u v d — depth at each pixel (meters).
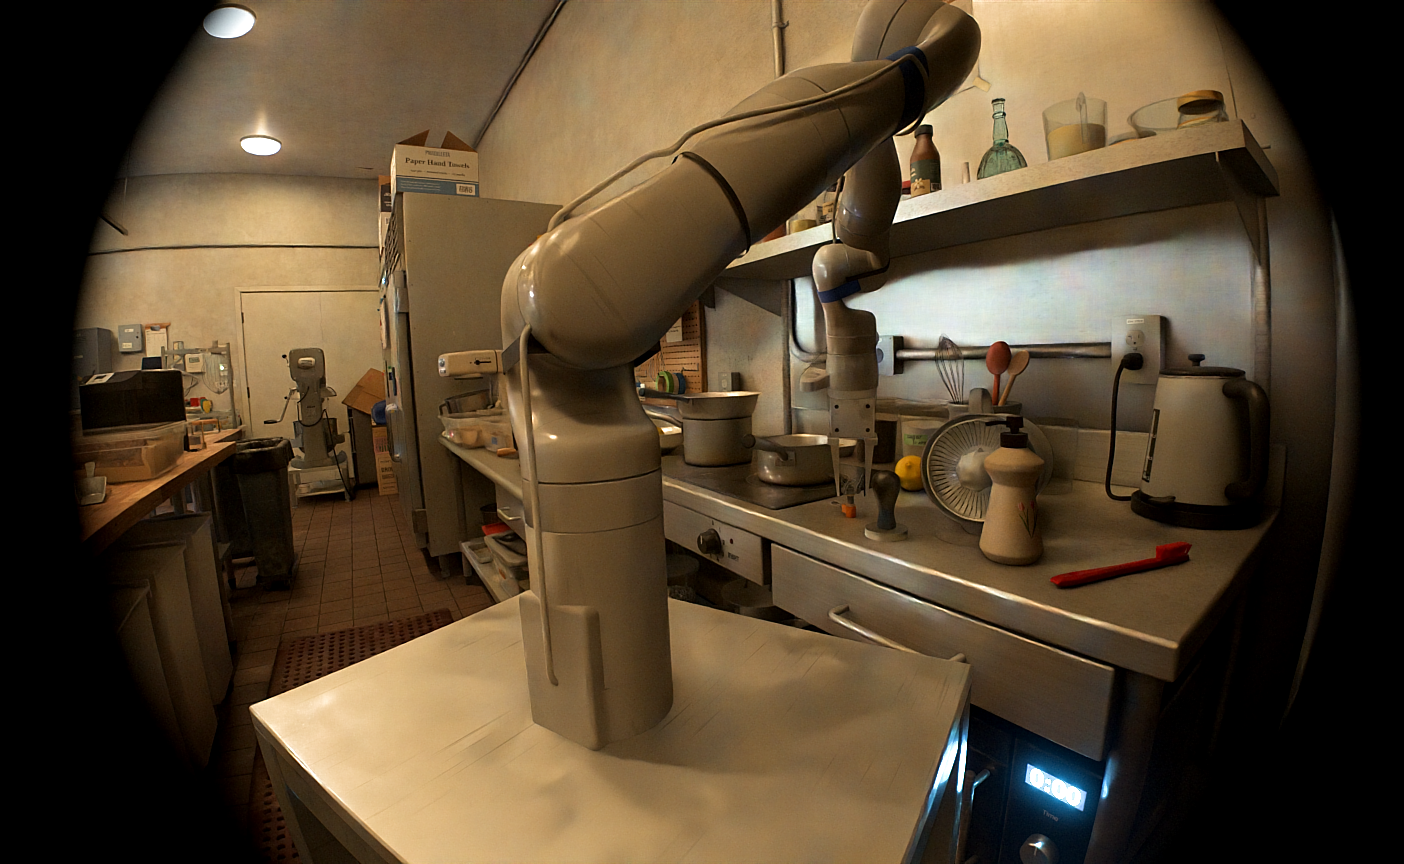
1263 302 0.731
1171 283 0.913
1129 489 0.940
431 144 5.194
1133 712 0.480
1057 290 1.089
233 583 2.824
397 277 2.821
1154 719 0.475
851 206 0.661
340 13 2.971
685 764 0.324
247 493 2.705
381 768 0.314
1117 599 0.526
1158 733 0.593
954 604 0.619
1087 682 0.499
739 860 0.252
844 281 0.758
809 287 1.684
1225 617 0.867
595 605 0.337
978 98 1.178
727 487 1.089
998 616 0.574
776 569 0.892
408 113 4.475
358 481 5.427
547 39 3.452
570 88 3.163
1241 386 0.659
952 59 0.460
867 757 0.322
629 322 0.321
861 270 0.752
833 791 0.296
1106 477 0.901
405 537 3.826
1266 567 0.810
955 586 0.616
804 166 0.385
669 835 0.269
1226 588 0.524
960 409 1.050
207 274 5.147
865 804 0.284
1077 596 0.543
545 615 0.339
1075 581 0.564
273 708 0.367
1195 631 0.454
